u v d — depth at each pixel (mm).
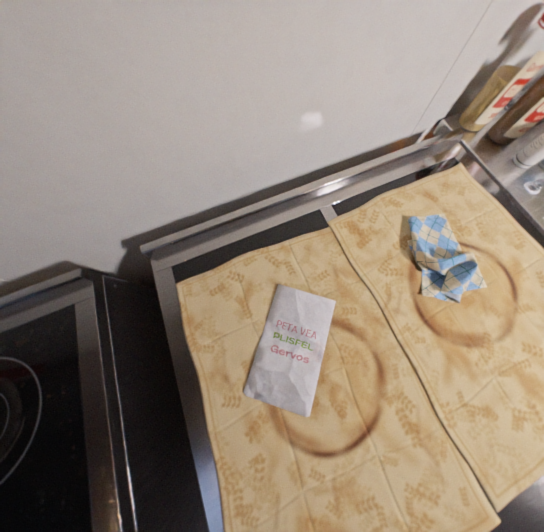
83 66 231
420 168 517
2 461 338
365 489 320
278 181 541
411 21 326
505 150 533
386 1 290
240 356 383
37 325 407
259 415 353
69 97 248
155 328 570
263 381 361
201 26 240
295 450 337
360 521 308
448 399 357
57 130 270
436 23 344
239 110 341
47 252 442
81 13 200
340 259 441
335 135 477
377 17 303
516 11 384
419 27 339
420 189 496
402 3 300
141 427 410
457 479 322
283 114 379
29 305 419
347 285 423
